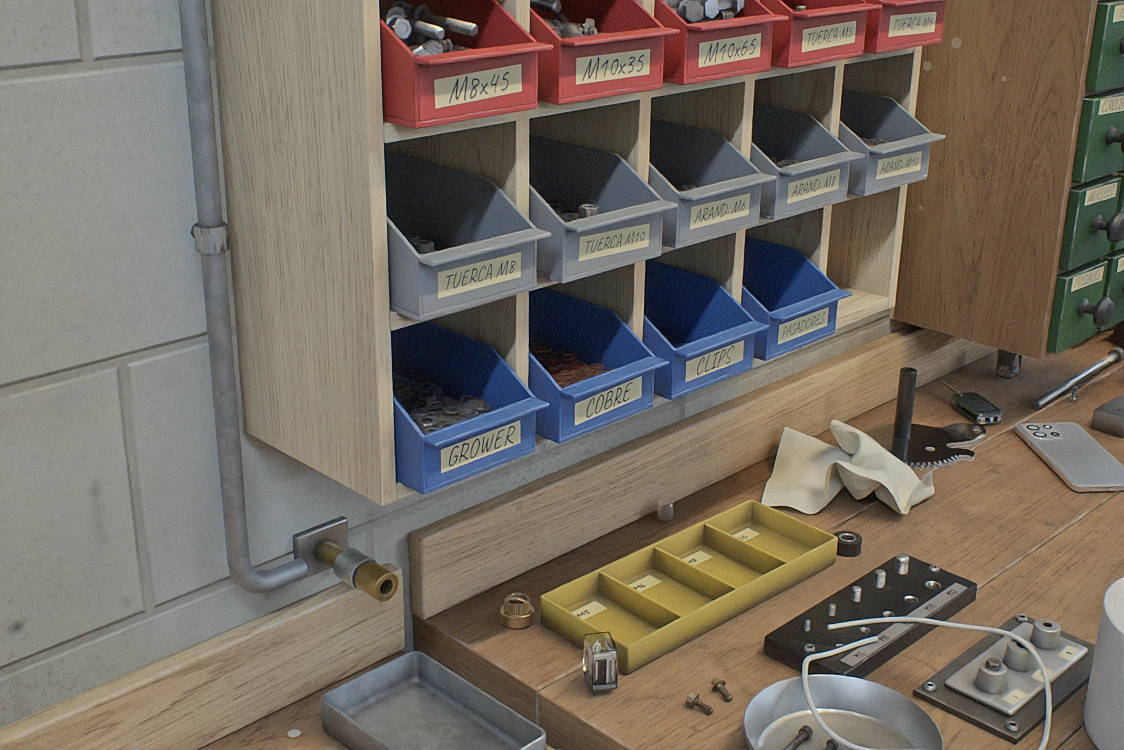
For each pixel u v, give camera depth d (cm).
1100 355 182.8
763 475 146.8
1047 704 106.1
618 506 133.8
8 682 93.7
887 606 118.4
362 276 85.9
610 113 100.5
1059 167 145.1
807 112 117.3
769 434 149.6
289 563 106.1
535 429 99.2
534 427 95.7
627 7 95.8
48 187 86.3
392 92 81.8
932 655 114.6
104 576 96.9
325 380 92.1
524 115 90.5
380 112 82.0
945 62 151.6
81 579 95.6
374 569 104.6
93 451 93.6
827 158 111.9
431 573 117.6
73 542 94.4
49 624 94.8
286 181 89.5
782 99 118.8
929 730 99.8
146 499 97.6
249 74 89.5
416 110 80.8
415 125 81.1
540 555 127.4
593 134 102.3
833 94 115.0
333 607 110.6
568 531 129.4
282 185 90.0
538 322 111.1
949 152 153.9
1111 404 160.2
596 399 99.2
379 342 86.8
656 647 112.8
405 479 90.9
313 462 95.9
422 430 93.7
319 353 91.8
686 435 138.7
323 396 92.8
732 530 134.1
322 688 112.2
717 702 108.0
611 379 98.2
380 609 114.4
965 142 152.2
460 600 121.2
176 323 95.5
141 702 99.6
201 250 92.7
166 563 100.3
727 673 111.8
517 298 94.6
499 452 93.9
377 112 81.9
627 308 104.3
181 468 99.0
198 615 103.7
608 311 104.9
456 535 118.6
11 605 92.3
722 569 127.1
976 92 149.8
